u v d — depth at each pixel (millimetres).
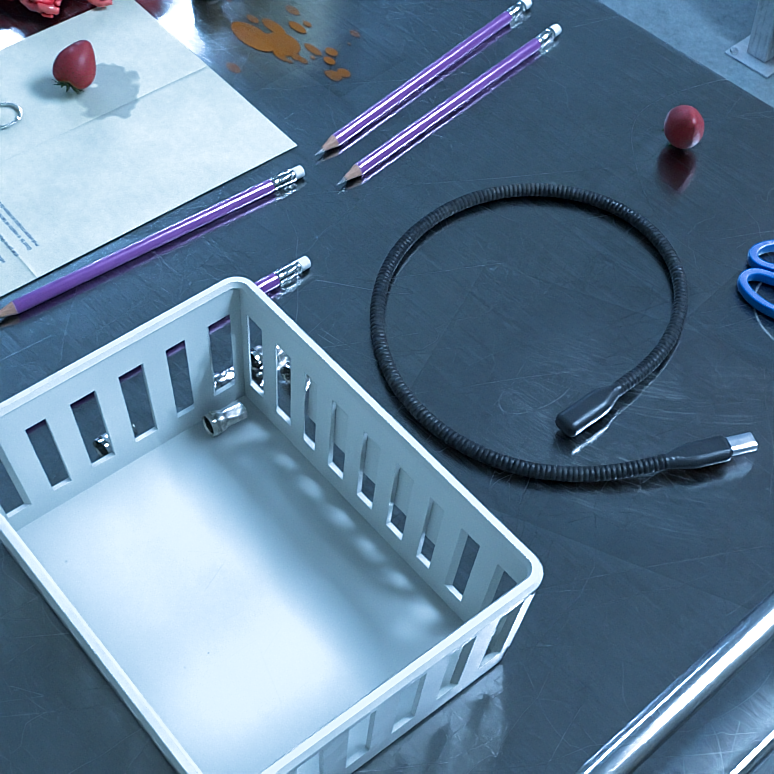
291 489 657
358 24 883
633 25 884
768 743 585
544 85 847
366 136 817
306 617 615
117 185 789
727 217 777
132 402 694
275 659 602
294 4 895
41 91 840
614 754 515
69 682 600
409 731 586
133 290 741
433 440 681
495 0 899
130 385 701
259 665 601
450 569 605
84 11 890
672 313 724
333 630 611
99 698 595
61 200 782
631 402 696
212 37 874
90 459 673
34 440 679
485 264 754
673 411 692
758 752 582
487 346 718
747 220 776
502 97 840
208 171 797
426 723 589
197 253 758
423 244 763
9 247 759
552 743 583
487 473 669
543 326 727
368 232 769
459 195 787
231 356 713
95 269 742
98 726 587
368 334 723
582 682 601
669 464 661
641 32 879
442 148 811
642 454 676
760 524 651
